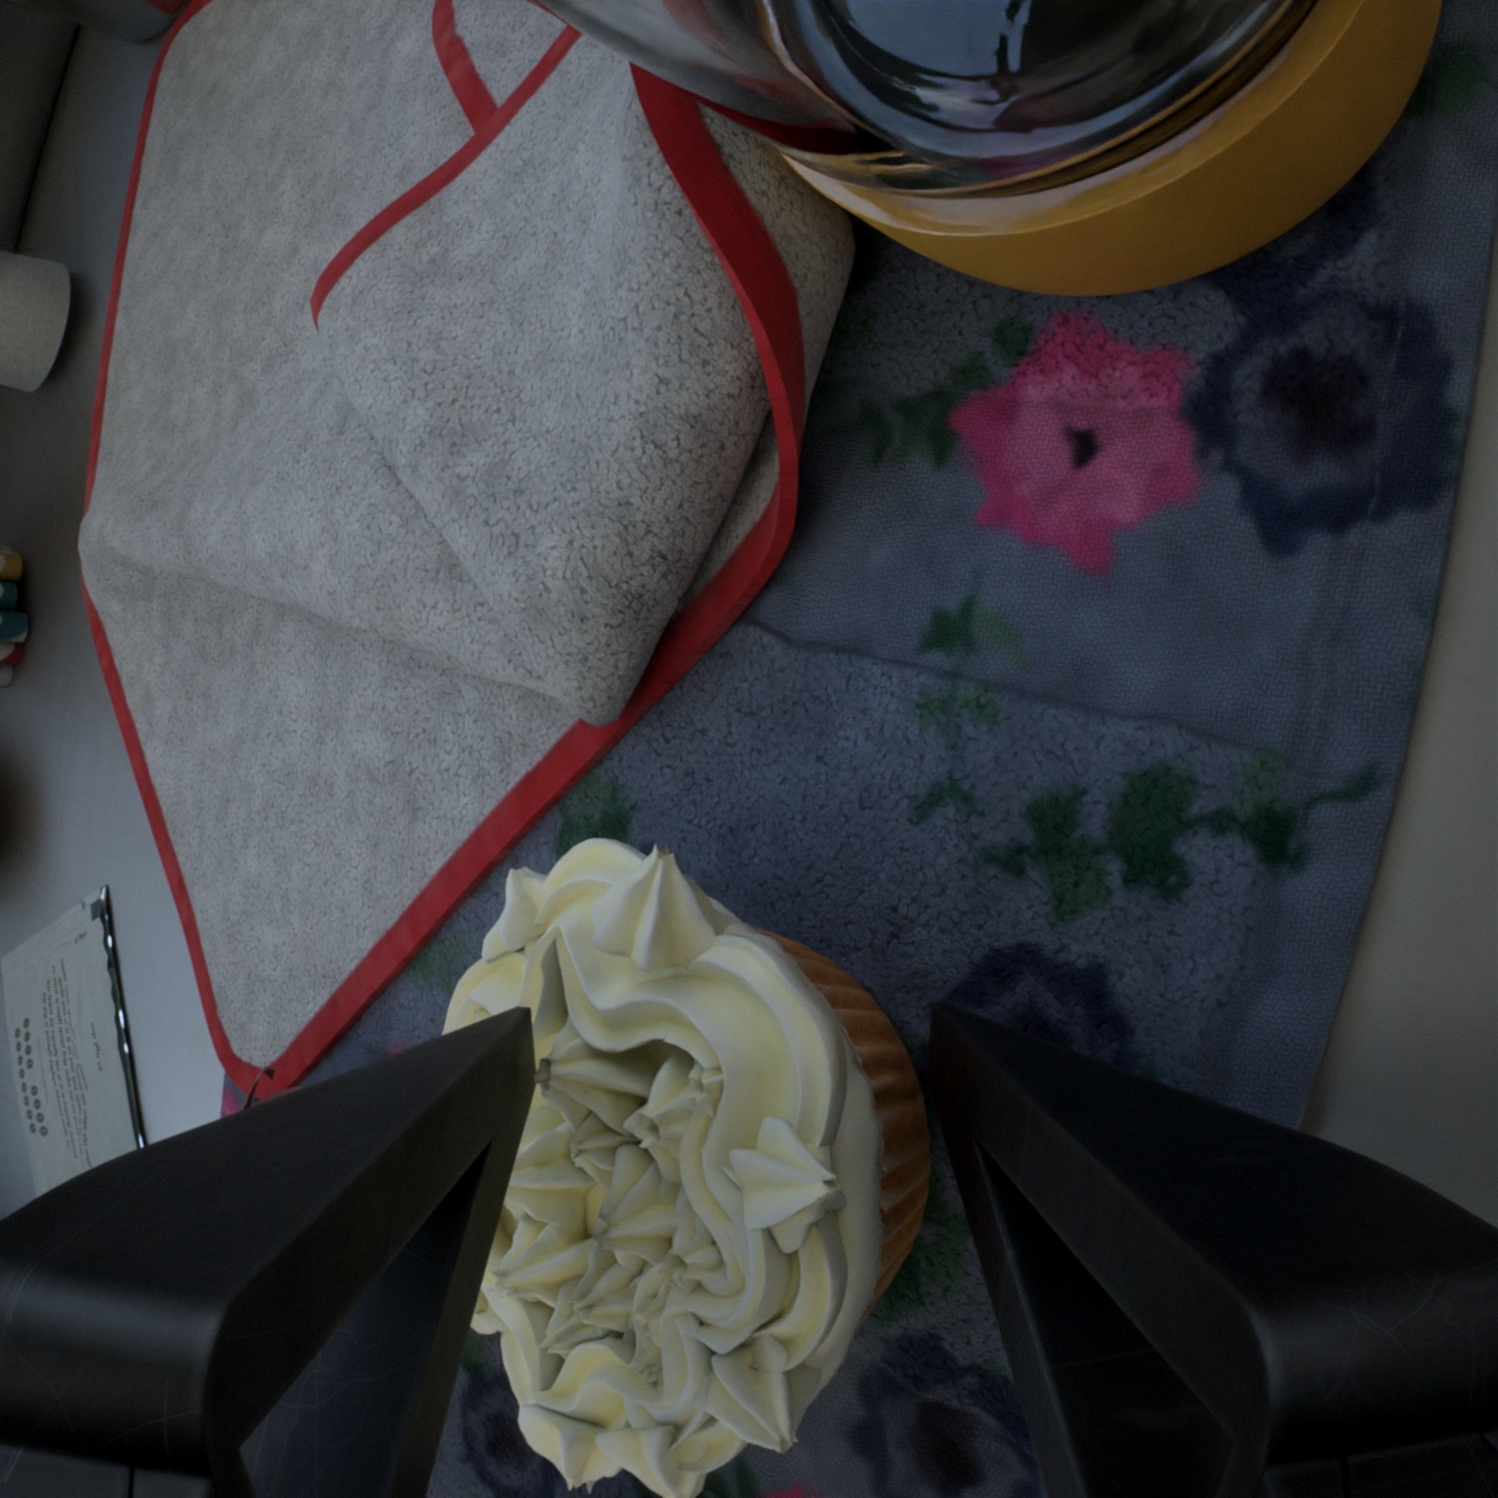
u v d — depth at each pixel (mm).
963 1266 144
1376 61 102
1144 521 136
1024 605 145
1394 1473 64
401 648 209
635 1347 134
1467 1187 114
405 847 206
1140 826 135
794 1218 117
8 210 352
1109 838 137
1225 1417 70
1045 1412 104
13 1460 63
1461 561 118
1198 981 130
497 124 193
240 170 263
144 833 272
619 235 151
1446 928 117
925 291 154
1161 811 134
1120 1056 135
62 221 335
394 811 208
